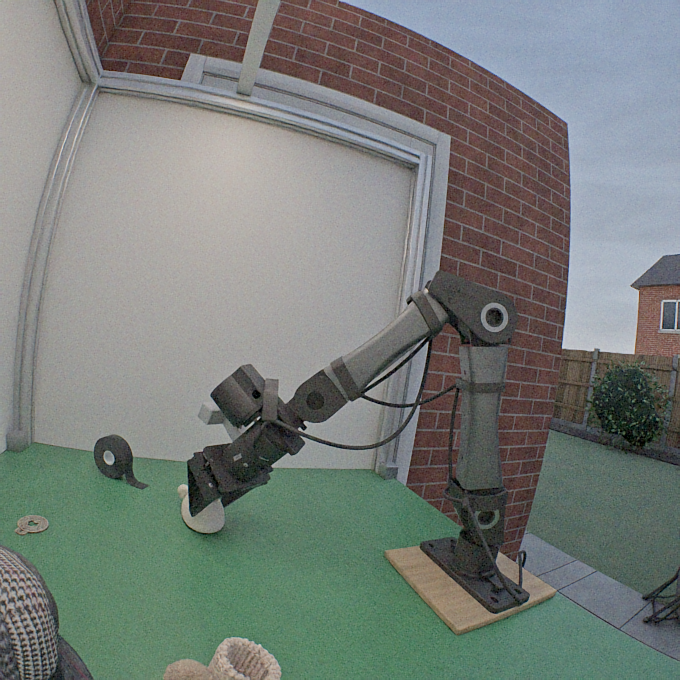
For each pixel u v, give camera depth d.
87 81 0.609
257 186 0.819
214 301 0.801
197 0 0.965
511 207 1.487
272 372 0.857
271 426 0.474
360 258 0.923
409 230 0.954
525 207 1.520
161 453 0.770
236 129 0.790
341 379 0.460
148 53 0.935
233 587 0.398
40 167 0.563
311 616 0.369
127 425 0.740
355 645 0.327
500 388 0.448
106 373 0.719
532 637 0.334
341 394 0.464
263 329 0.845
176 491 0.633
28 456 0.583
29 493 0.460
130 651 0.248
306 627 0.348
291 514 0.636
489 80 1.434
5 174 0.442
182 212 0.761
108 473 0.613
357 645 0.327
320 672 0.281
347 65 1.187
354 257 0.917
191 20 0.970
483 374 0.451
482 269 1.435
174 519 0.532
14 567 0.170
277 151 0.830
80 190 0.671
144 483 0.629
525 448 1.589
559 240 1.614
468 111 1.390
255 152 0.811
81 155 0.662
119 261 0.718
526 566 1.834
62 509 0.455
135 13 0.892
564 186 1.628
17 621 0.127
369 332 0.942
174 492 0.627
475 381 0.453
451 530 0.640
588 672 0.251
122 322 0.728
